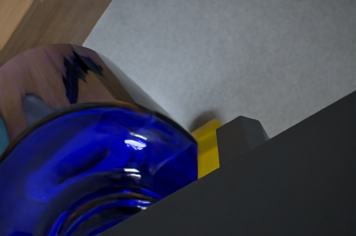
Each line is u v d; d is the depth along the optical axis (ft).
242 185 0.185
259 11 4.523
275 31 4.536
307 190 0.166
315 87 4.571
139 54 4.504
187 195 0.197
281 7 4.528
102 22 4.480
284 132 0.198
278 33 4.538
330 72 4.569
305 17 4.539
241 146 0.351
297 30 4.542
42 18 1.931
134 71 4.509
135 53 4.502
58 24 2.377
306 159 0.179
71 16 2.606
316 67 4.563
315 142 0.184
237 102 4.553
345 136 0.178
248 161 0.195
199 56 4.523
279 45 4.543
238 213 0.174
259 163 0.190
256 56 4.540
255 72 4.546
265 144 0.198
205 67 4.529
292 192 0.169
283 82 4.559
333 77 4.572
